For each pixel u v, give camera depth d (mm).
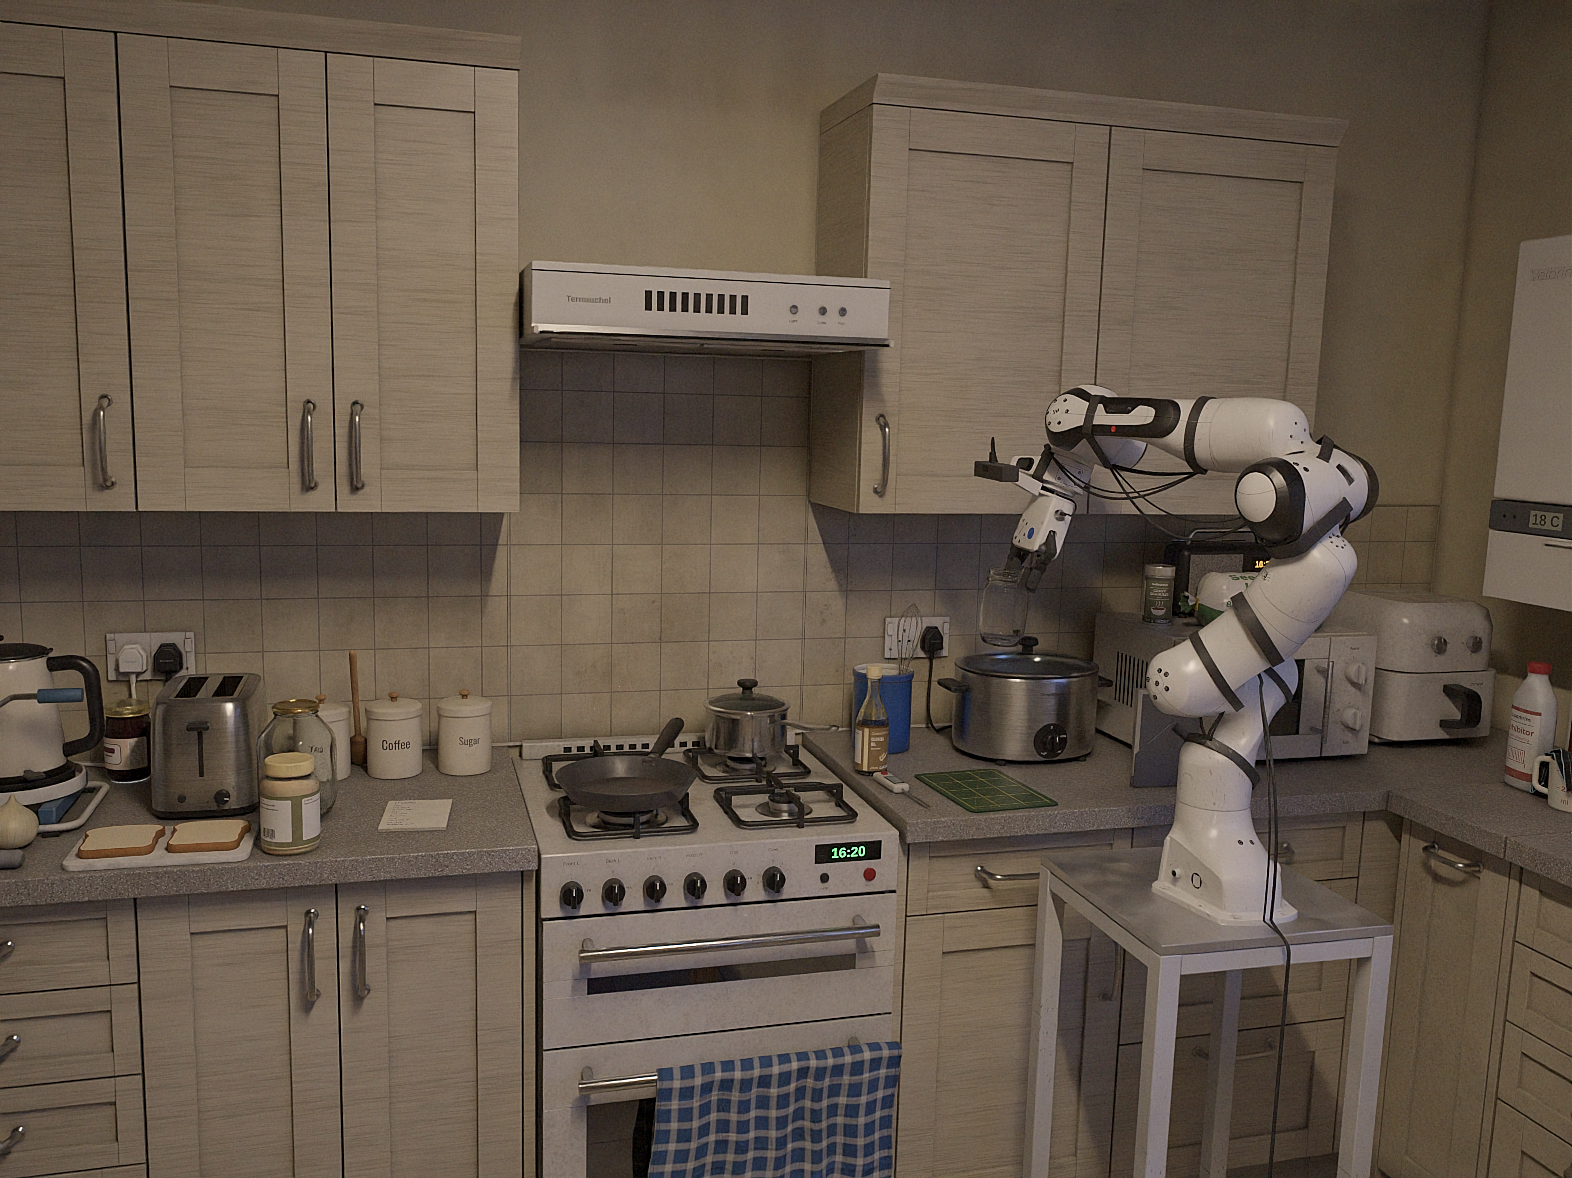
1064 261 2486
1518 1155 2262
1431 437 3148
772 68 2593
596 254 2553
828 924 2224
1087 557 2933
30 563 2354
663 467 2642
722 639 2729
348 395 2165
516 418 2244
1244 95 2881
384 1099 2089
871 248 2371
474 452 2241
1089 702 2616
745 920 2181
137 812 2162
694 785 2475
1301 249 2612
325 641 2512
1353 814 2529
